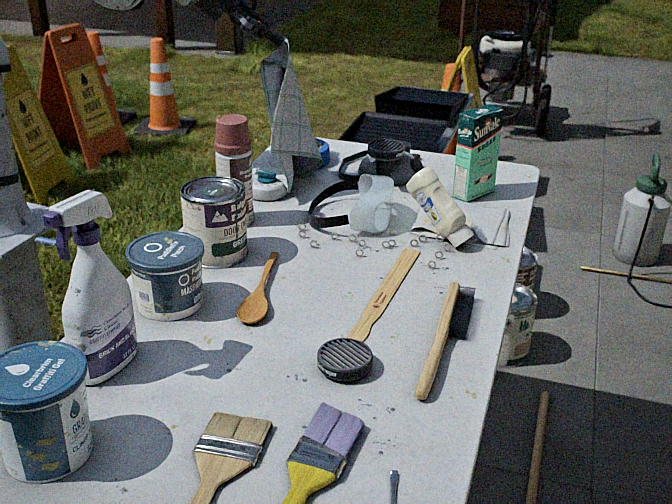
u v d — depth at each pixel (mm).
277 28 5772
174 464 927
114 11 6367
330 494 890
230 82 4765
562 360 2354
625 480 1930
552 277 2781
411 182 1395
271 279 1299
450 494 893
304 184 1637
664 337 2469
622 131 4104
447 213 1368
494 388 2233
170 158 3587
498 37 4035
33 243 1797
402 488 900
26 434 857
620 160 3752
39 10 5501
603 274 2805
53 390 853
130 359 1092
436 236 1422
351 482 906
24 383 863
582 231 3097
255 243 1408
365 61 5173
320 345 1140
